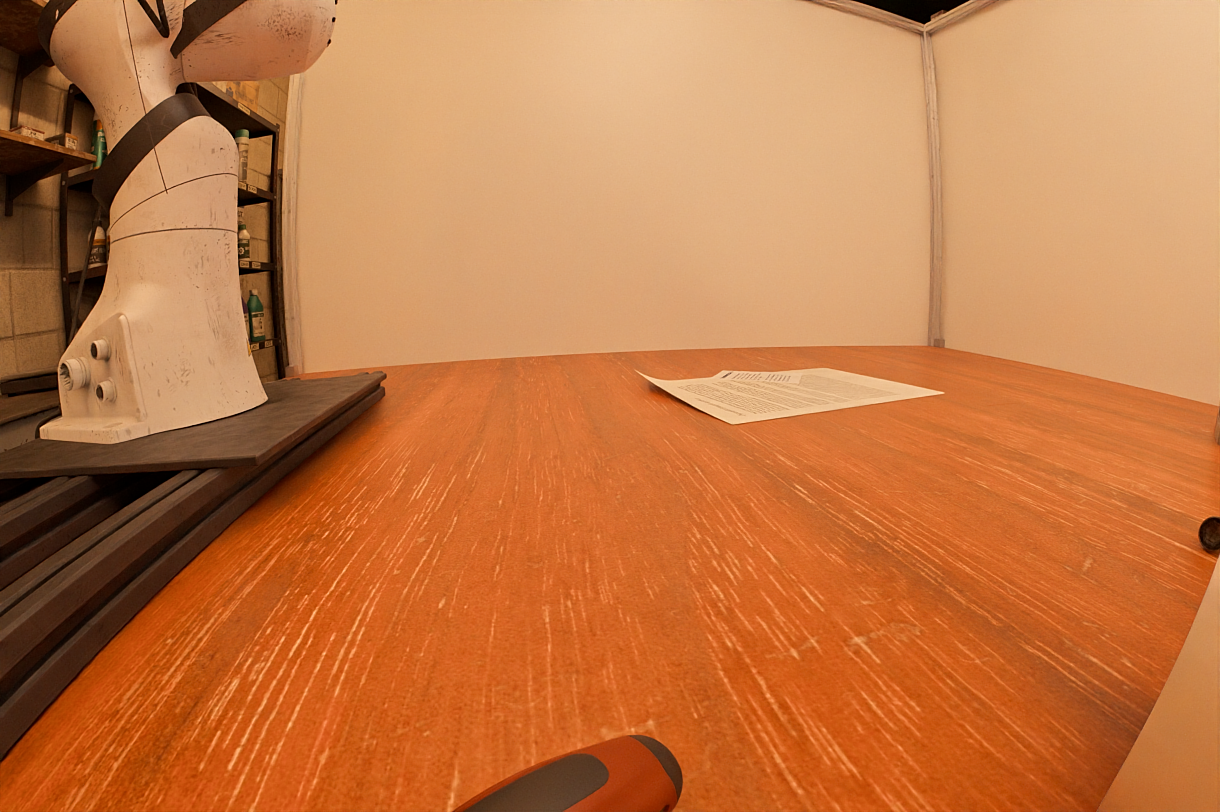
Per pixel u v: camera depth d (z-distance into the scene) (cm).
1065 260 75.3
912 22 92.5
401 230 78.9
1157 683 10.9
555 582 19.5
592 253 88.9
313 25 29.2
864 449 36.1
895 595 18.1
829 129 95.2
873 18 91.8
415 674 13.6
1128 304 64.2
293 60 30.6
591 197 86.6
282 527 22.3
